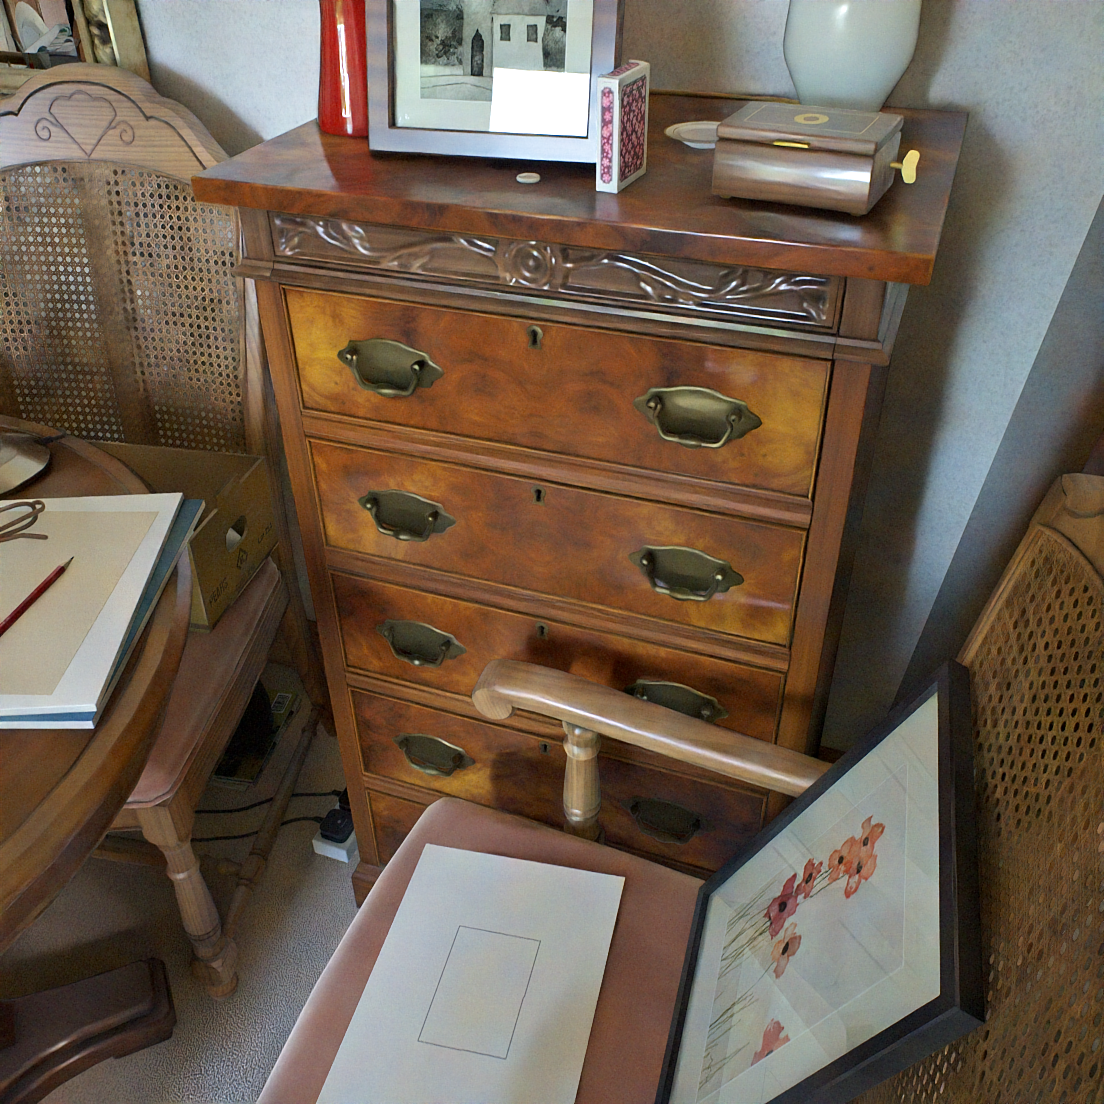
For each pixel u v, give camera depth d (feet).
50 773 2.809
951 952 2.026
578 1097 2.936
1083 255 3.665
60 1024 4.508
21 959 5.090
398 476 3.683
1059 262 3.886
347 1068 3.008
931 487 4.555
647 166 3.208
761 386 3.007
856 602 5.013
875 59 3.145
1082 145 3.656
